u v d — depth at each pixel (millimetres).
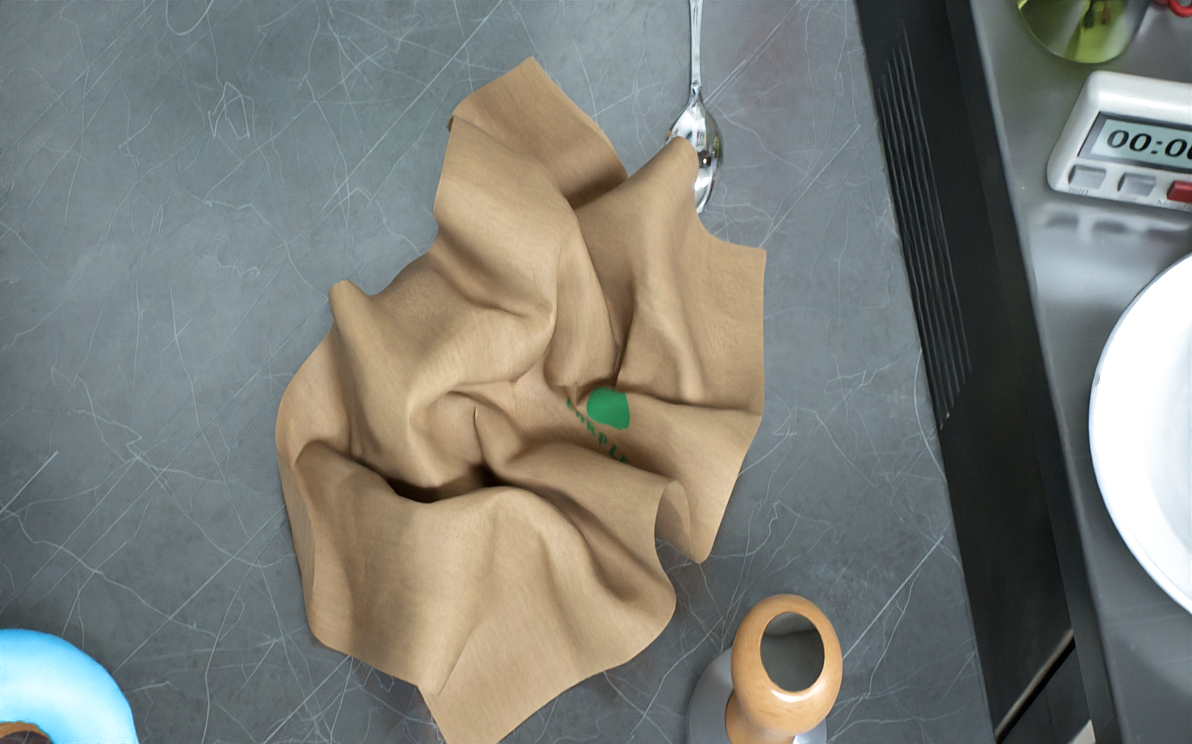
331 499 868
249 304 913
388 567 837
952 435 1206
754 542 897
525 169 879
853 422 919
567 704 867
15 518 873
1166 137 913
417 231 931
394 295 876
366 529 847
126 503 880
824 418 918
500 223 860
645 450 879
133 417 892
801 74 973
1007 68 983
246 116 942
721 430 866
